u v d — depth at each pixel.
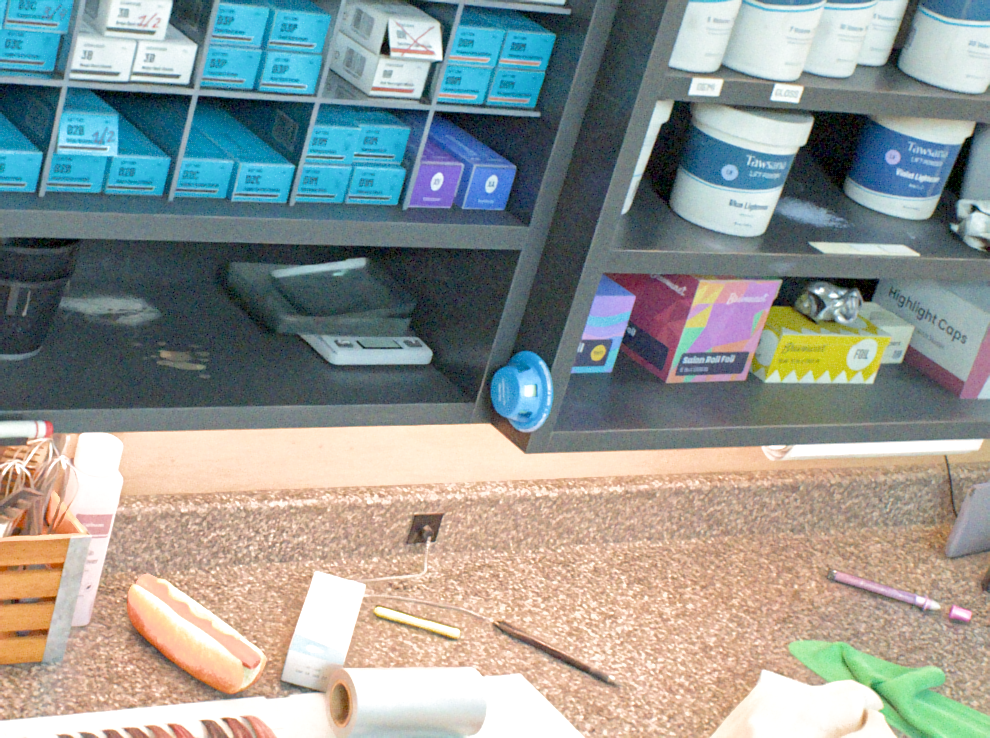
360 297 2.026
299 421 1.825
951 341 2.212
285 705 1.951
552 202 1.847
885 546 2.572
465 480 2.301
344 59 1.791
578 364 2.025
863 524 2.599
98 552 1.971
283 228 1.730
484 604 2.216
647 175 2.060
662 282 2.059
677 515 2.441
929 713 2.198
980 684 2.302
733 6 1.789
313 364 1.906
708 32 1.786
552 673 2.119
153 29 1.638
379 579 2.210
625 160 1.788
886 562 2.531
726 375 2.093
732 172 1.920
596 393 1.993
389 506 2.232
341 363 1.909
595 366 2.037
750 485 2.476
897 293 2.276
